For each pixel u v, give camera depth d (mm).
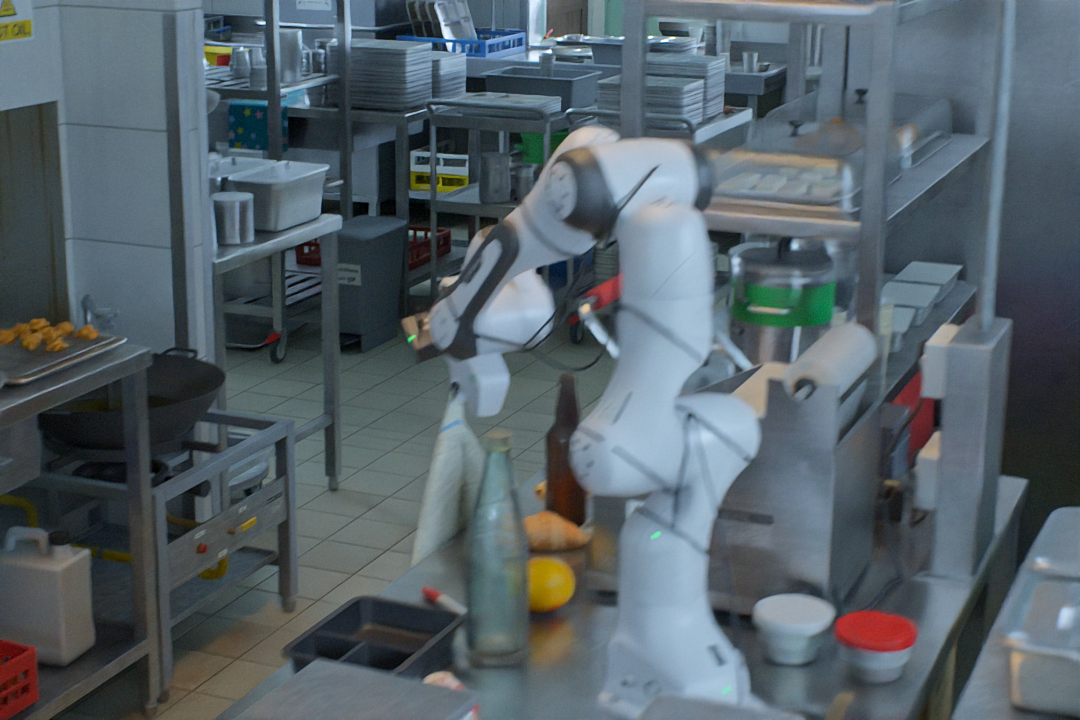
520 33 9656
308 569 5133
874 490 2825
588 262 8063
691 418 2292
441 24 9405
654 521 2349
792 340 3530
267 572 5108
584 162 2274
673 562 2332
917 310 4037
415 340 2740
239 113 7708
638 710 2354
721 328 4026
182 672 4488
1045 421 4593
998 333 2798
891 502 3041
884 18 3235
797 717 2046
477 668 2491
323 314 5611
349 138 7456
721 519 2626
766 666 2508
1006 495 3186
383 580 5064
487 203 7600
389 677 2250
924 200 3692
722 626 2636
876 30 3245
